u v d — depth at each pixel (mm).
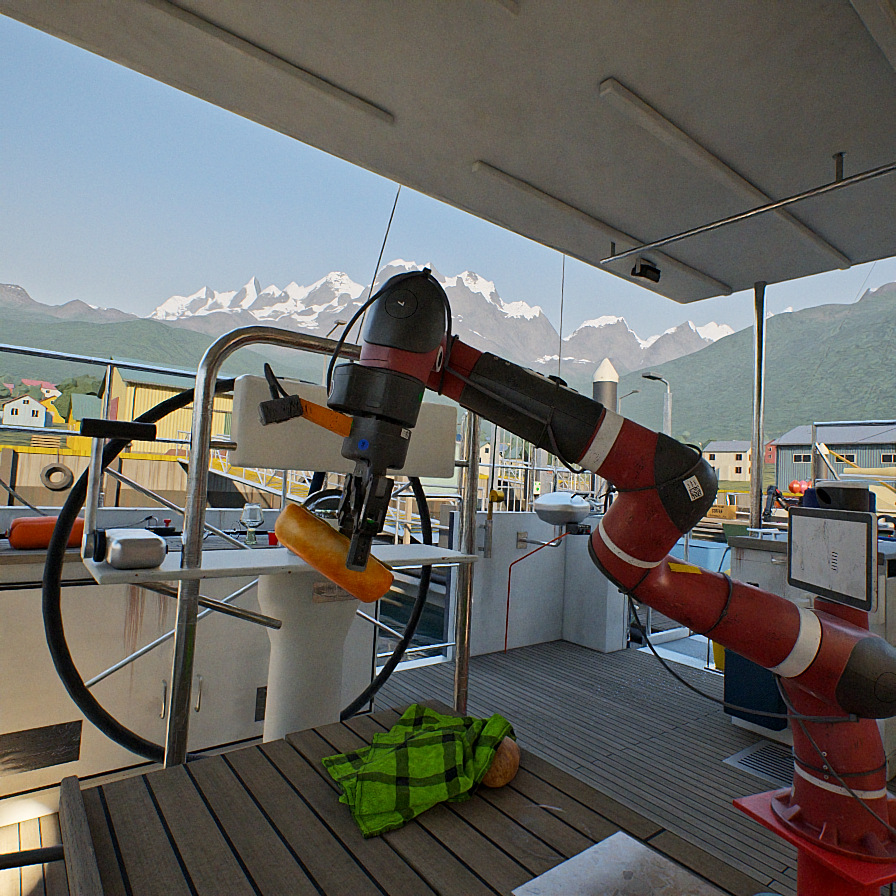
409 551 1263
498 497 3727
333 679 1179
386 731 948
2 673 1750
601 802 768
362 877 602
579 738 2644
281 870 607
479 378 777
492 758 770
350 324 646
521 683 3333
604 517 843
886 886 1734
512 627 4033
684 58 1500
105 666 1917
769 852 1870
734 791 2244
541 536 4229
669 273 2983
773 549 2733
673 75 1563
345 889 583
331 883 591
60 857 820
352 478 667
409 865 633
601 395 9678
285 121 1860
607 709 3009
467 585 1255
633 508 777
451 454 1232
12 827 1796
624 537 798
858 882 868
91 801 715
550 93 1661
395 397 639
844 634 821
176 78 1681
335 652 1184
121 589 1949
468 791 753
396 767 764
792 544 1156
